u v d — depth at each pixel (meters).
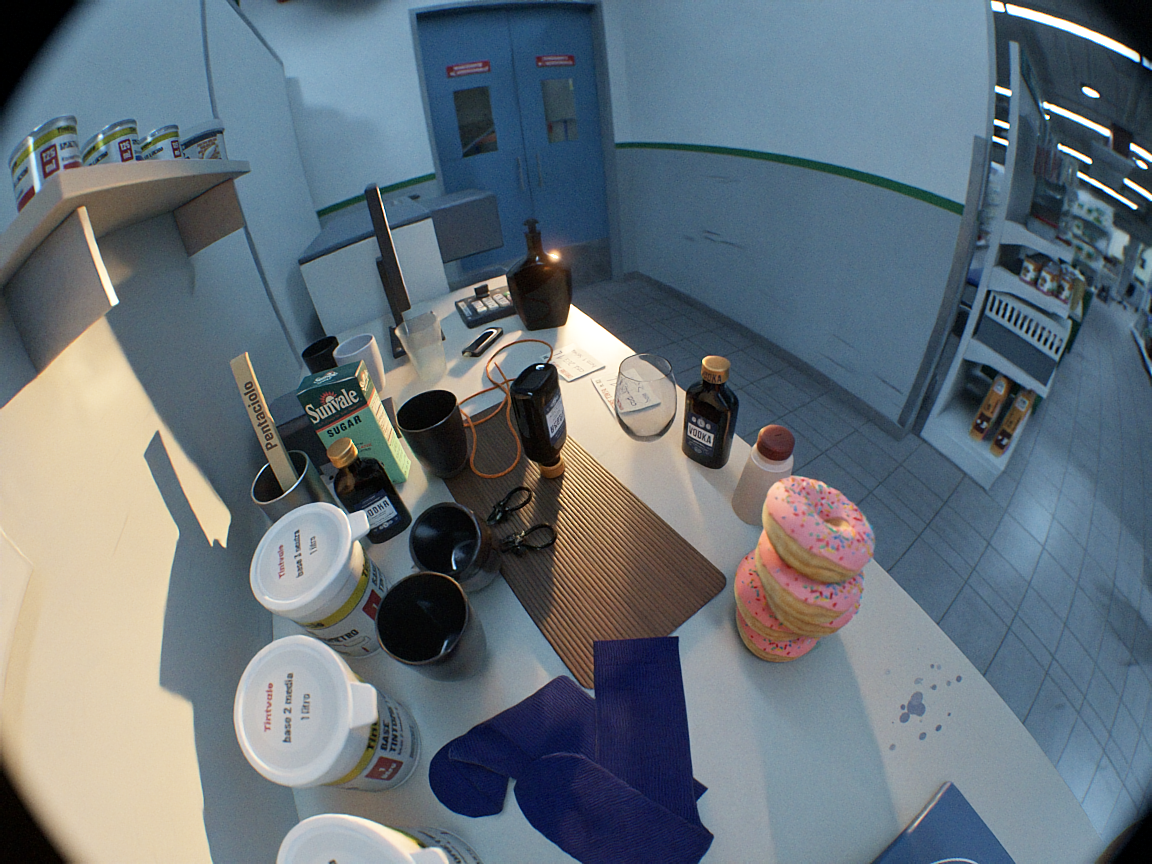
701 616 0.363
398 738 0.248
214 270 0.457
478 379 0.706
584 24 1.966
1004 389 1.228
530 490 0.486
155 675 0.155
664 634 0.351
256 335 0.610
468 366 0.744
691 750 0.270
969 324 1.266
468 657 0.287
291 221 1.012
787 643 0.300
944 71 0.695
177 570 0.241
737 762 0.255
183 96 0.279
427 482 0.529
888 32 0.771
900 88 0.910
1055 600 0.887
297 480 0.410
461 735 0.289
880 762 0.221
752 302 2.353
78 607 0.105
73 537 0.121
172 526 0.256
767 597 0.290
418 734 0.285
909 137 1.016
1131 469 1.139
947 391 1.493
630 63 2.155
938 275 1.214
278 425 0.482
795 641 0.300
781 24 1.145
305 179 1.319
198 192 0.310
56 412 0.122
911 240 1.262
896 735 0.234
